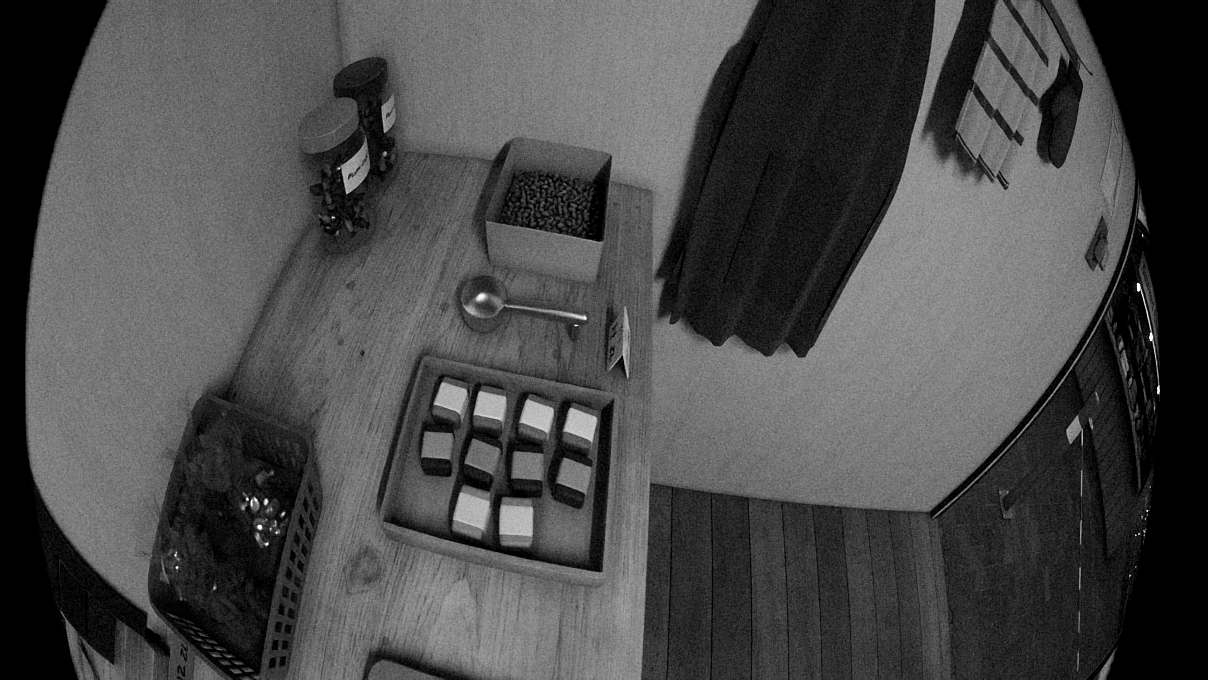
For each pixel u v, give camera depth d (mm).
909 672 1192
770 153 612
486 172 705
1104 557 1459
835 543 1443
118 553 203
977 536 1518
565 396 501
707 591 1318
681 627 1254
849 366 981
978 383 946
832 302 785
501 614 395
